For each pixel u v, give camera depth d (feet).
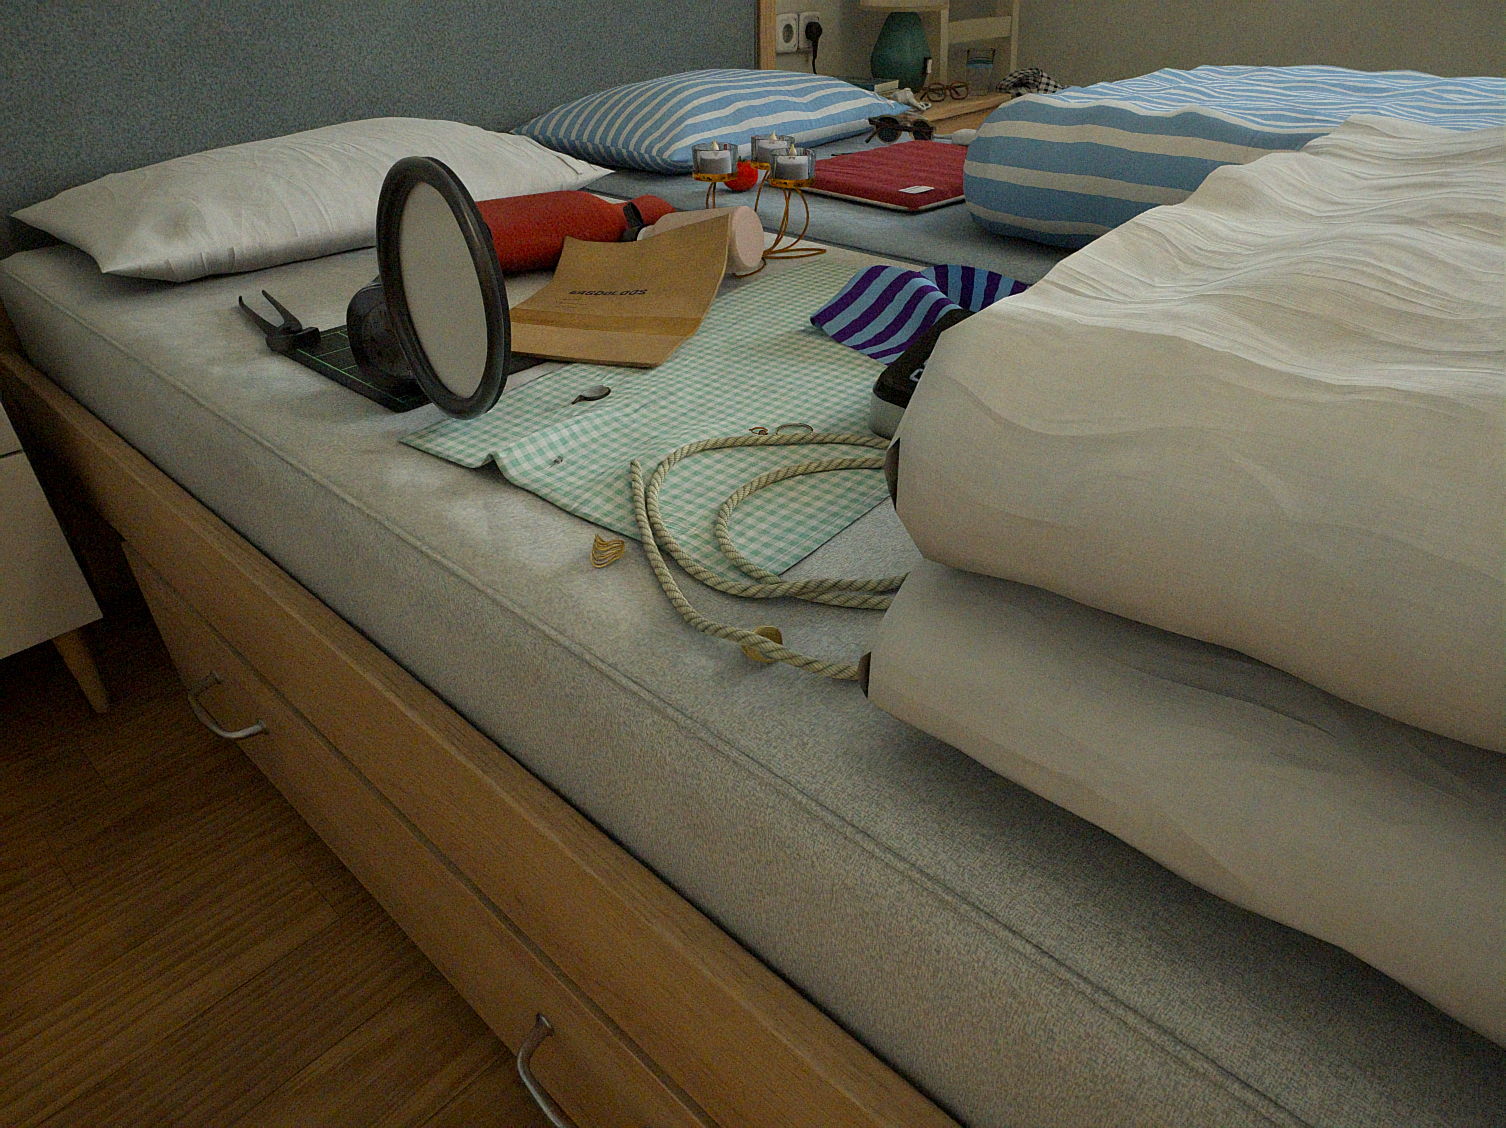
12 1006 3.136
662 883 1.821
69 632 4.083
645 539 1.985
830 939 1.513
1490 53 7.065
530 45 5.675
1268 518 0.913
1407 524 0.842
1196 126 3.301
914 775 1.458
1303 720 1.051
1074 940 1.240
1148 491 0.974
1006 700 1.221
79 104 4.200
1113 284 1.274
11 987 3.194
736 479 2.250
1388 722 1.040
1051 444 1.049
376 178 3.995
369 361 2.601
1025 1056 1.285
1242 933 1.221
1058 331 1.129
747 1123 1.824
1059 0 8.949
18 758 4.104
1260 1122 1.081
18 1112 2.849
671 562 1.968
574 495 2.182
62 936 3.357
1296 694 1.075
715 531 2.052
